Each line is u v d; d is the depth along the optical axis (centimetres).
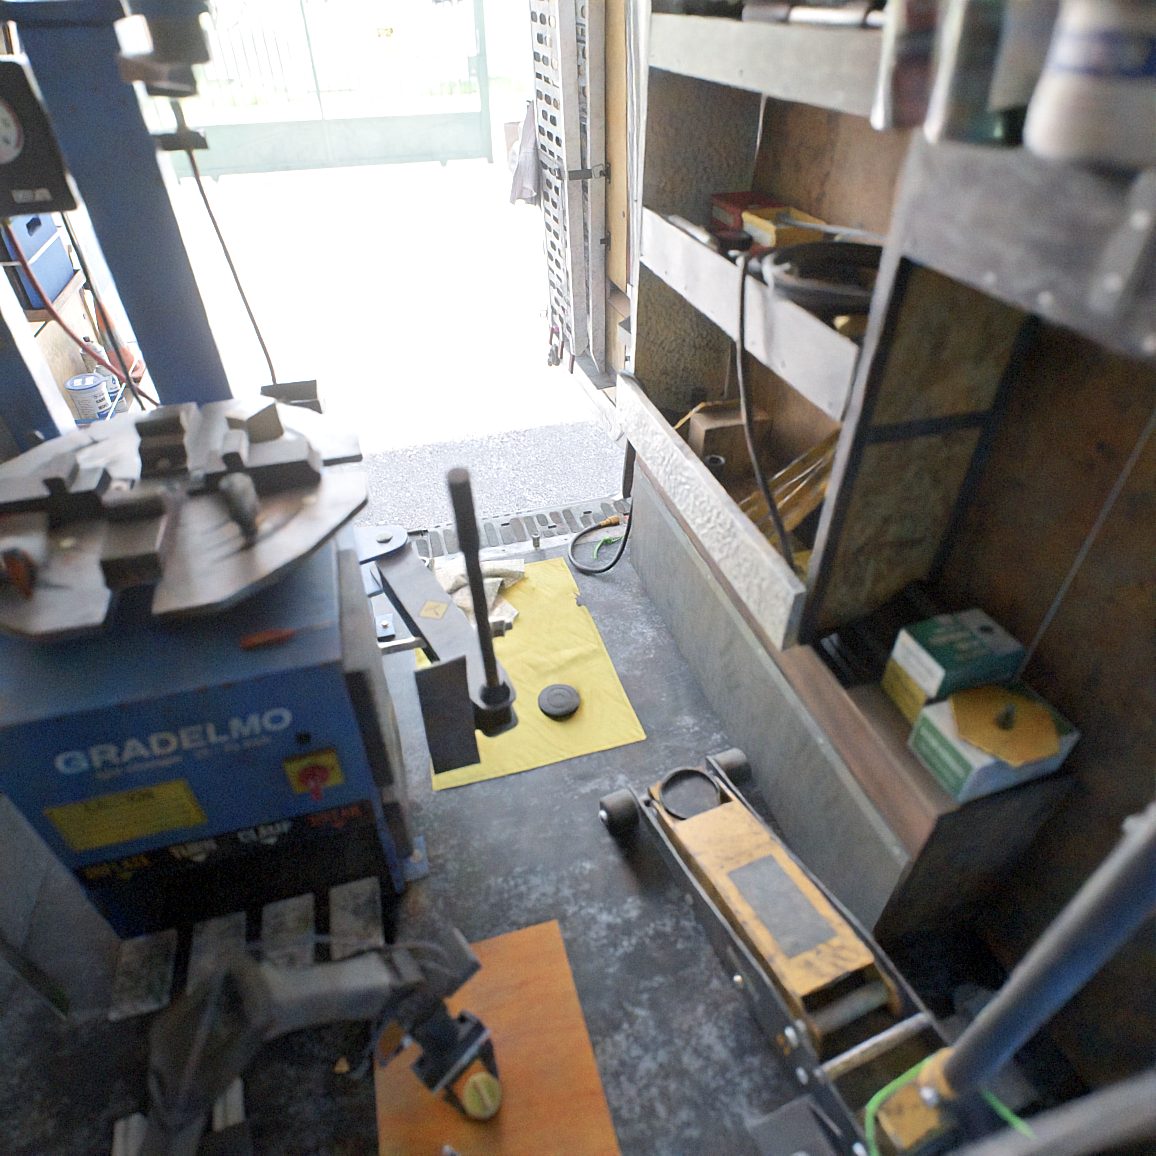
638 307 158.8
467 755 130.2
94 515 102.0
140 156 112.7
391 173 897.4
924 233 75.5
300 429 120.9
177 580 90.6
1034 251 63.6
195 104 1457.3
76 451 116.0
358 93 1545.0
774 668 130.1
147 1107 106.5
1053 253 61.9
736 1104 105.9
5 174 110.8
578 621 185.7
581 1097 106.7
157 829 102.9
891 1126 87.2
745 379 112.8
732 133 142.7
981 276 69.5
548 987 118.4
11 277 186.0
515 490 337.8
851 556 108.1
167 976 106.2
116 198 115.0
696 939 124.2
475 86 1561.7
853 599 114.2
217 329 134.4
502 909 128.6
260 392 145.0
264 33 794.4
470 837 139.5
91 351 134.6
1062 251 61.1
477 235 674.2
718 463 145.9
